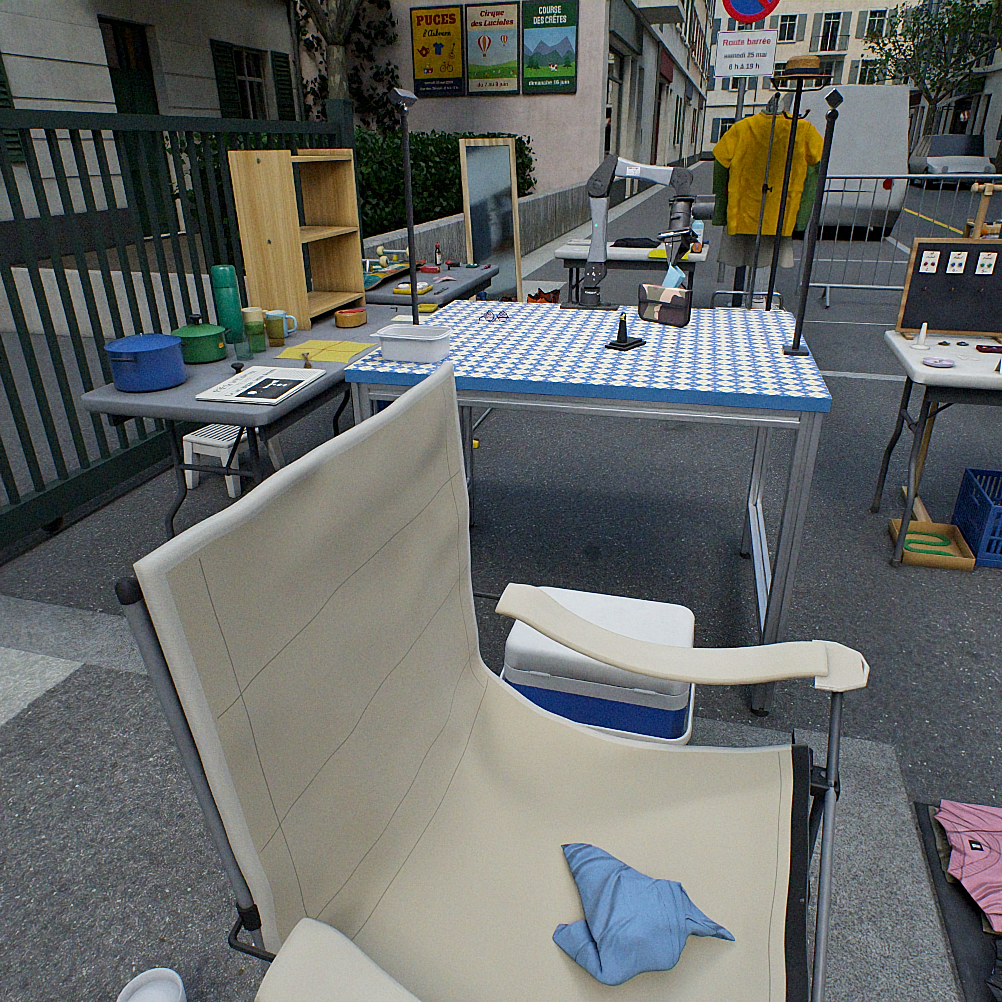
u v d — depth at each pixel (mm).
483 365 1873
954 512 2951
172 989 1085
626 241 5014
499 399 1809
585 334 2163
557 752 1205
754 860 1017
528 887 1021
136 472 3334
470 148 5054
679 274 2249
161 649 599
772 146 4705
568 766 1192
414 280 2136
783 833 1027
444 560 1090
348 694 842
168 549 581
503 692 1253
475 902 966
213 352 2437
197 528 617
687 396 1675
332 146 4714
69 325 2947
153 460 3429
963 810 1648
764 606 2061
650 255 4673
